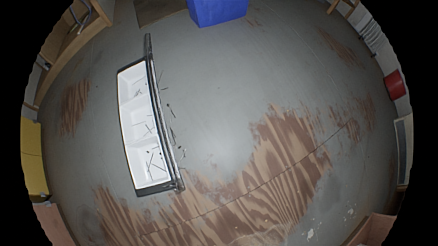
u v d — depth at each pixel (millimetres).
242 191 481
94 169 483
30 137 275
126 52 563
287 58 560
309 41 586
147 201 472
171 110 511
